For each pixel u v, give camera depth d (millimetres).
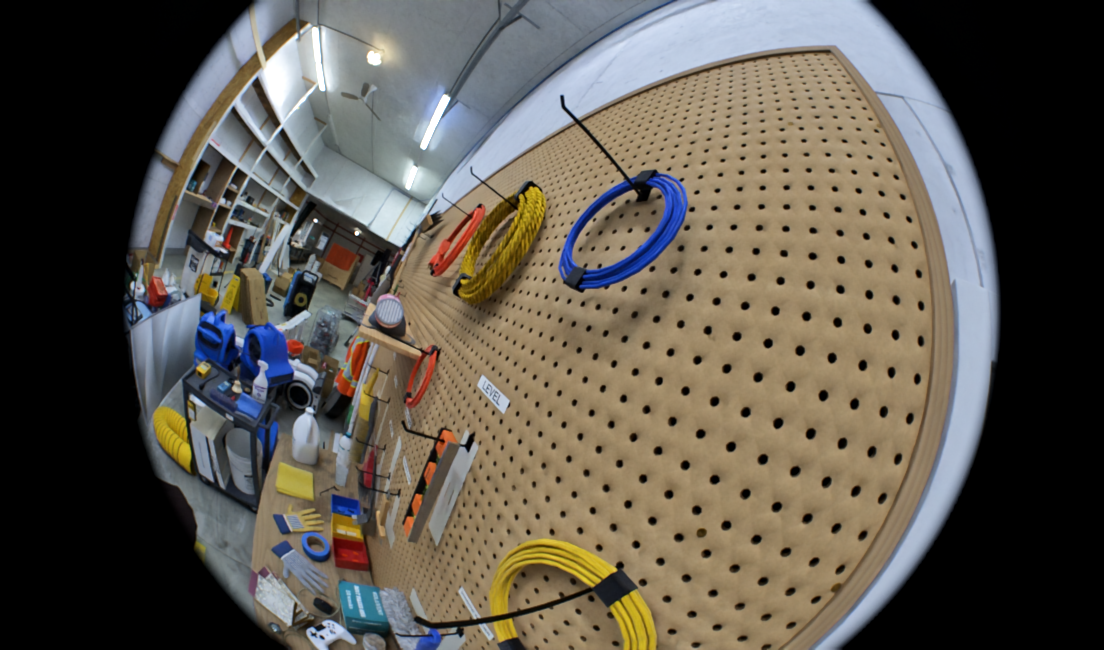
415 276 1560
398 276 1678
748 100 235
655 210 291
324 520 575
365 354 2268
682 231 251
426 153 5486
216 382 583
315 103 3664
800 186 163
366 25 1584
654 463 178
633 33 1071
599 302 296
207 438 377
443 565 280
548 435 266
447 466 320
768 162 195
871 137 95
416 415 578
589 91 854
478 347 464
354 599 263
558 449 248
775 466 116
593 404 244
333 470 896
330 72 2561
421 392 521
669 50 552
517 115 2184
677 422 181
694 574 109
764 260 176
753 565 87
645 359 226
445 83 3003
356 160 7116
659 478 169
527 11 1588
